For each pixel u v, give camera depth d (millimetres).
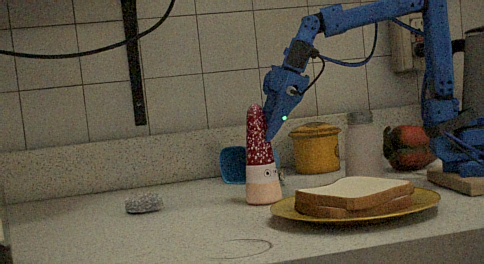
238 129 1209
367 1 1276
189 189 1091
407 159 1024
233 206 897
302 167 1130
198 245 694
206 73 1210
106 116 1172
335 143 1129
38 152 1128
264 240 687
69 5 1146
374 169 936
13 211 1048
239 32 1220
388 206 726
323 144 1114
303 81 851
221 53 1214
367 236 660
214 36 1209
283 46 1241
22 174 1124
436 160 1135
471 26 1332
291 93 836
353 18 843
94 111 1166
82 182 1149
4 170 1117
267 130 876
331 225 720
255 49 1229
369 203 709
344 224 707
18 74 1133
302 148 1124
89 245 747
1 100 1129
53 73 1146
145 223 841
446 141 864
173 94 1198
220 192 1027
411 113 1289
